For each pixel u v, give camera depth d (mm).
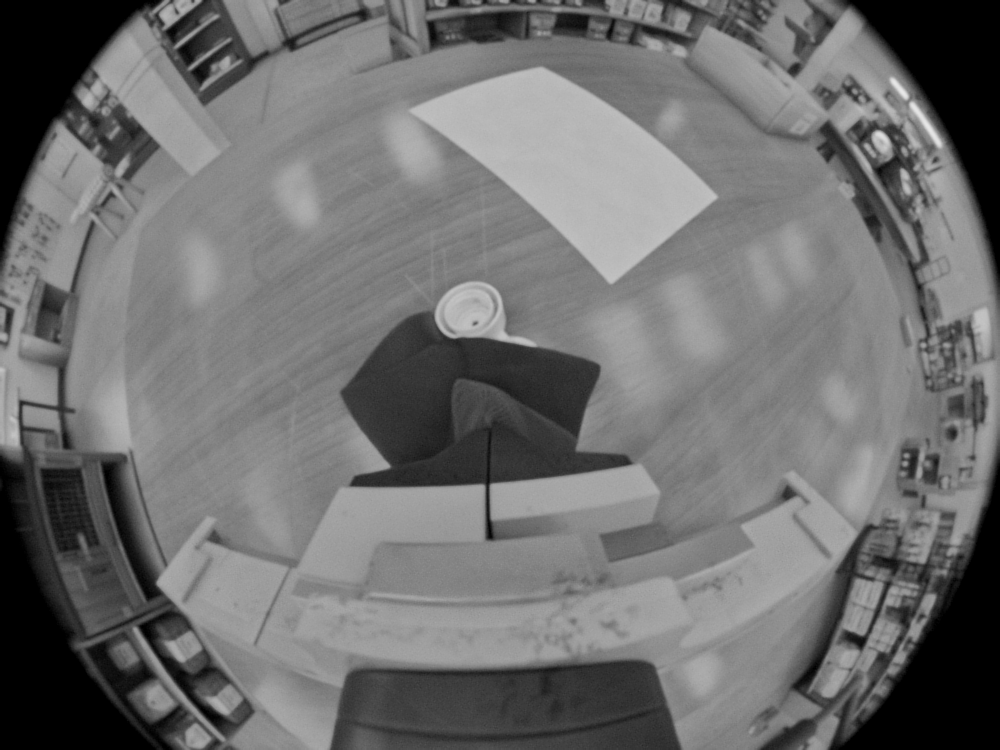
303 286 206
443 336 179
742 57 208
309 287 206
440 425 188
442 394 191
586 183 231
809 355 215
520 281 211
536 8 847
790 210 255
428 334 199
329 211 218
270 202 221
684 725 612
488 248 215
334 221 217
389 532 53
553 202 225
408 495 64
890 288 271
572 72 274
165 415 180
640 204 230
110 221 1051
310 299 204
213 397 187
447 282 209
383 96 252
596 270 215
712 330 212
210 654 511
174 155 439
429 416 189
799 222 252
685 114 272
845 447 199
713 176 248
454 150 233
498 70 267
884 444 202
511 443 96
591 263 216
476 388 150
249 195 223
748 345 212
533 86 260
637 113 261
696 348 209
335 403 192
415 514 58
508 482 70
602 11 896
